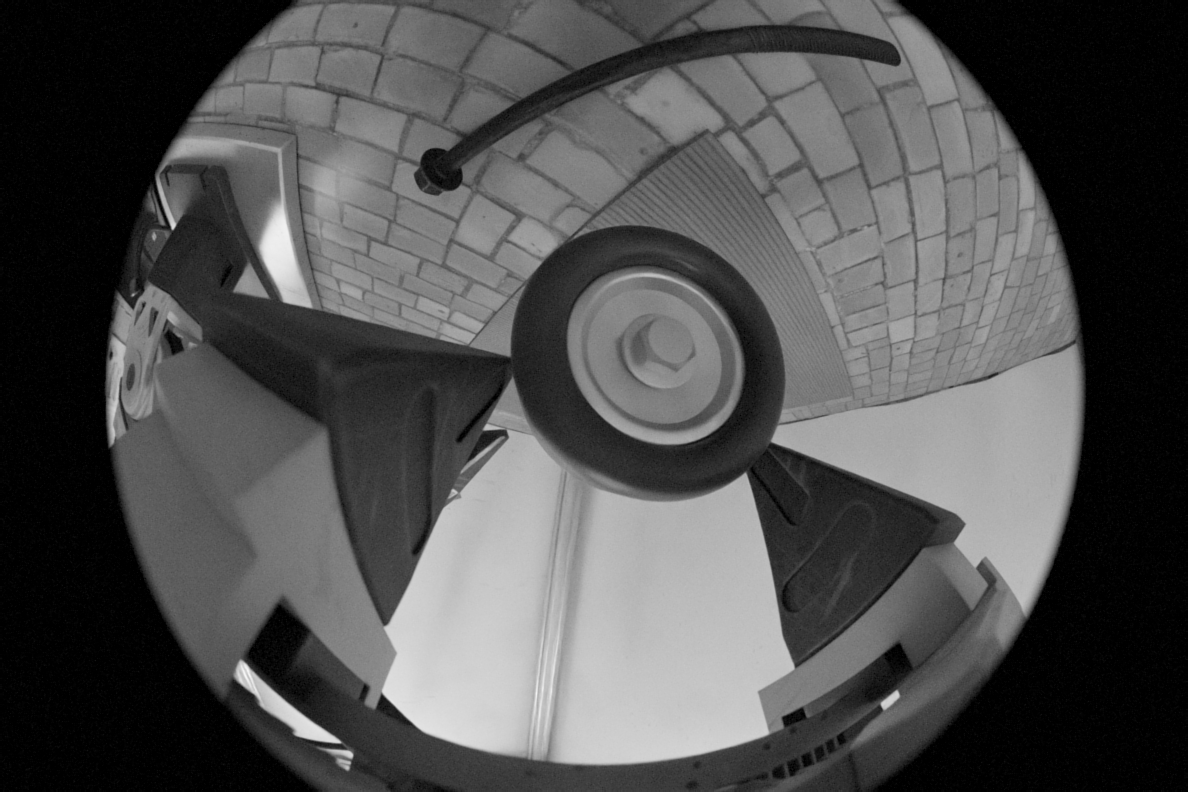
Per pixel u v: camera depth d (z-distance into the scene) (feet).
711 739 0.709
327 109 0.168
